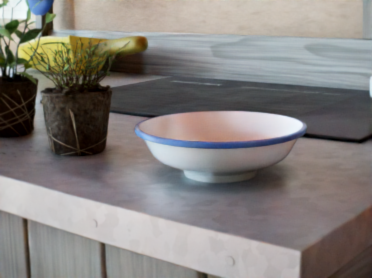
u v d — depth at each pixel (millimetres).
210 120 540
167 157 449
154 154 464
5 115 611
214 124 539
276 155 449
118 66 1173
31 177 476
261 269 347
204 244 369
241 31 1056
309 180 463
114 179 472
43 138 614
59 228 447
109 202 418
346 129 618
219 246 363
